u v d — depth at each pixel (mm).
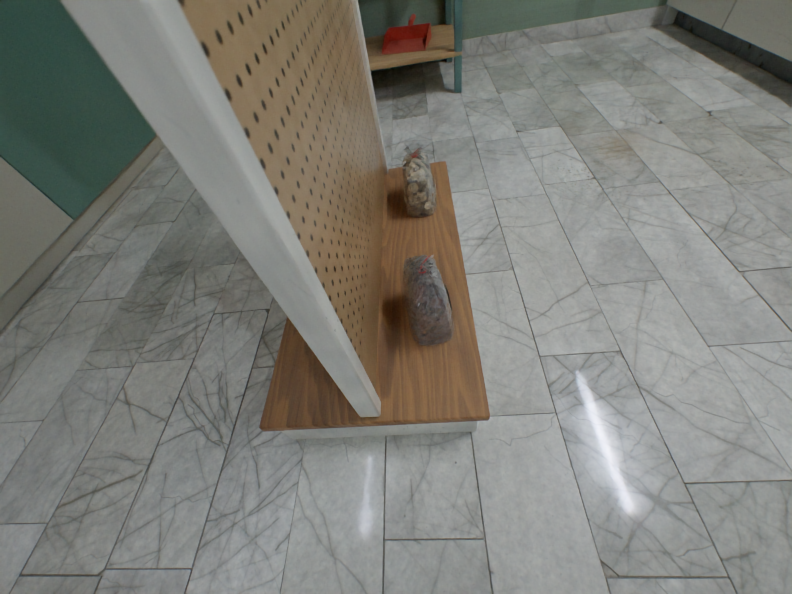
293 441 713
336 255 447
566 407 677
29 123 1169
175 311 1008
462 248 1002
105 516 672
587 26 1892
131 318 1016
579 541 545
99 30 154
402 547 573
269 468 685
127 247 1256
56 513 689
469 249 995
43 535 666
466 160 1297
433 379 625
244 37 253
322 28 479
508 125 1421
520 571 532
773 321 727
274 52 305
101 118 1436
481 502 597
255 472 684
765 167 1034
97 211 1411
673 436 618
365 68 849
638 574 511
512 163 1241
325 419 606
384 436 692
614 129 1287
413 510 604
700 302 780
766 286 781
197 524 640
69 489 717
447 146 1384
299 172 340
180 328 962
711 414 632
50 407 855
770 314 738
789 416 612
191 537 627
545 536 555
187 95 177
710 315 756
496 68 1826
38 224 1168
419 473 640
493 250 978
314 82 418
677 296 798
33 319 1078
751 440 597
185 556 610
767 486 554
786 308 741
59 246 1254
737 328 729
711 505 549
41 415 844
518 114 1469
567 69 1688
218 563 596
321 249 387
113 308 1056
